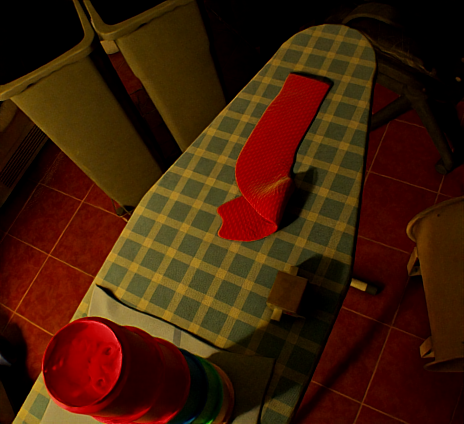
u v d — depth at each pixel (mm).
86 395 316
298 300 628
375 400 1366
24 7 1332
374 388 1382
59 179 1978
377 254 1561
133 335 354
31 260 1827
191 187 775
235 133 806
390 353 1416
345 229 690
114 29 1001
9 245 1881
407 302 1473
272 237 708
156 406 384
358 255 1573
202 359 575
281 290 639
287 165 753
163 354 397
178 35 1105
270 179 747
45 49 1468
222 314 671
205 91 1309
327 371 1431
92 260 1771
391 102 1696
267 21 1724
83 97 1126
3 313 1748
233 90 1998
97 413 318
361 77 805
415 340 1417
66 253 1808
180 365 436
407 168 1676
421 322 1437
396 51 1270
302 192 731
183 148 1497
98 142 1276
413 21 1094
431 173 1649
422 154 1689
